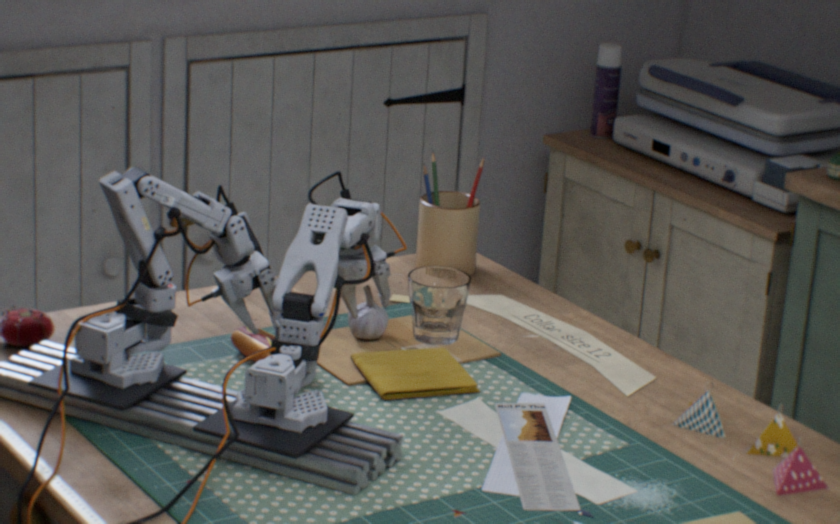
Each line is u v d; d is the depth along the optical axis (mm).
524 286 2736
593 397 2360
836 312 3601
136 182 2177
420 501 2049
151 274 2216
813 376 3678
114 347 2199
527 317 2611
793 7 4305
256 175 4059
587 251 4265
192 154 3953
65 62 3725
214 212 2238
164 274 2219
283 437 2099
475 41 4273
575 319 2619
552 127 4502
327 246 2189
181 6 3847
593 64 4512
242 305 2327
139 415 2158
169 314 2252
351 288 2412
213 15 3895
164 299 2236
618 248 4169
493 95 4372
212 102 3941
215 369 2366
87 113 3787
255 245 2340
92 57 3754
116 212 2203
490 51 4326
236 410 2131
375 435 2133
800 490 2134
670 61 4293
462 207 2791
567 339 2540
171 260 4007
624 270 4162
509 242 4541
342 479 2059
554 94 4473
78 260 3882
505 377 2396
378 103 4178
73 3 3712
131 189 2165
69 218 3839
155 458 2113
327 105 4104
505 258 4550
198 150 3958
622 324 4182
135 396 2182
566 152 4247
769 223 3762
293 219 4149
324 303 2153
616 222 4162
